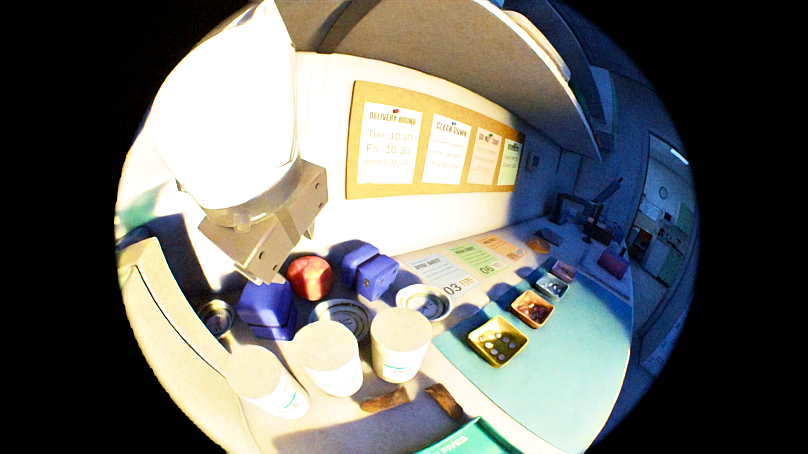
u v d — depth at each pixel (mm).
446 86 350
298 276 287
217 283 270
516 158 589
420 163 402
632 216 1071
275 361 126
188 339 87
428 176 429
